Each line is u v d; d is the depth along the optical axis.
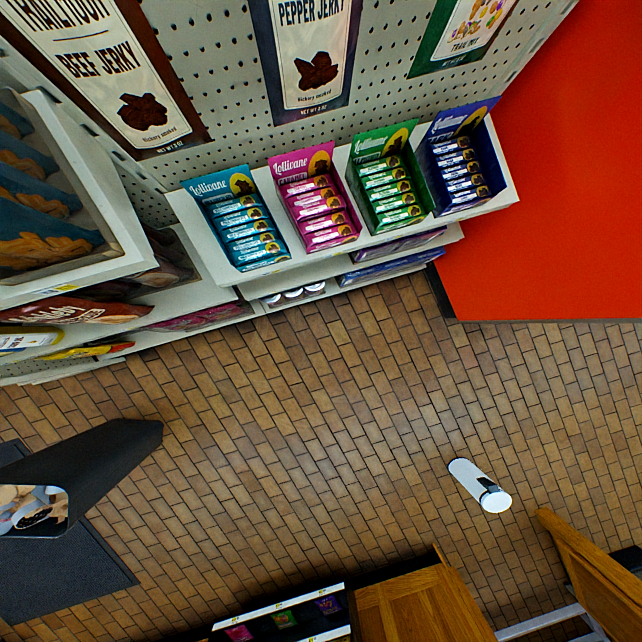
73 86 0.198
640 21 0.336
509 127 0.544
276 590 1.355
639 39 0.343
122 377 1.134
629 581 1.006
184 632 1.345
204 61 0.295
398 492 1.322
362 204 0.487
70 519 0.701
